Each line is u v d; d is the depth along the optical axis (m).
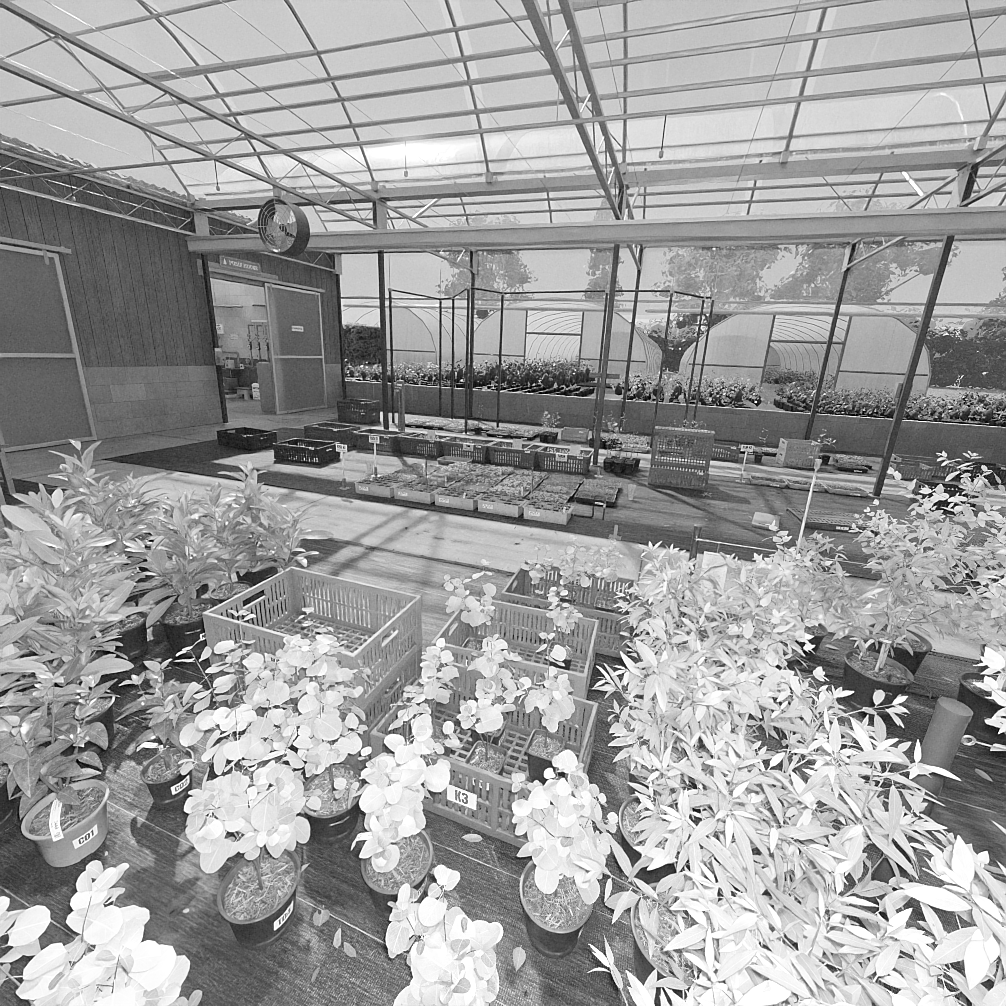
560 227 5.112
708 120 5.640
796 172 4.688
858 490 5.139
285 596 1.939
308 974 1.041
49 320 5.535
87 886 0.680
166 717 1.202
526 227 5.206
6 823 1.316
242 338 11.033
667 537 3.679
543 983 1.043
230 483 4.560
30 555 1.655
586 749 1.463
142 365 6.569
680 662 1.167
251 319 10.813
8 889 1.173
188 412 7.289
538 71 4.474
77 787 1.316
